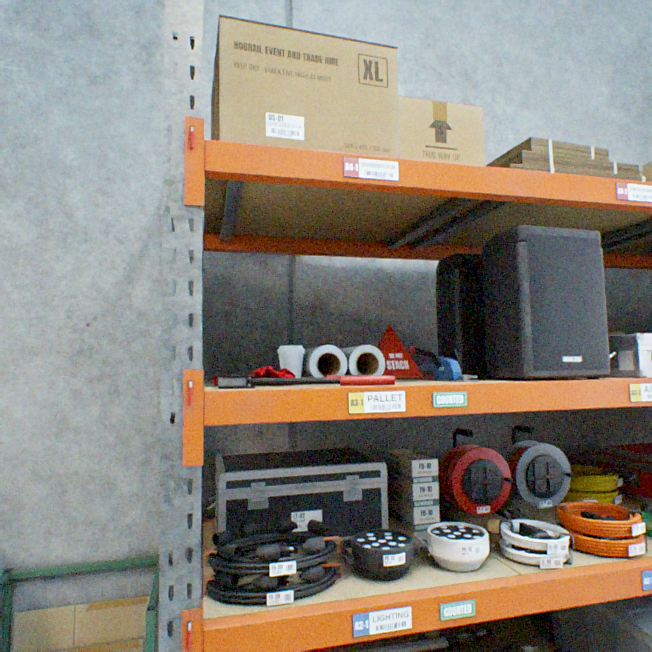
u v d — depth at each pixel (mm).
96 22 2038
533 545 1409
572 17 2663
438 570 1395
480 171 1373
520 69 2549
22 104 1941
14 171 1914
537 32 2596
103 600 1869
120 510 1909
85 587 1835
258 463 1691
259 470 1565
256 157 1216
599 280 1487
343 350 1724
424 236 2053
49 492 1853
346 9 2329
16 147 1923
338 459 1739
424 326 2294
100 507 1892
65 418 1887
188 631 1077
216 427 2024
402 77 2373
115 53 2046
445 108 1497
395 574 1328
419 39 2414
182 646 1079
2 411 1837
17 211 1905
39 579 1822
